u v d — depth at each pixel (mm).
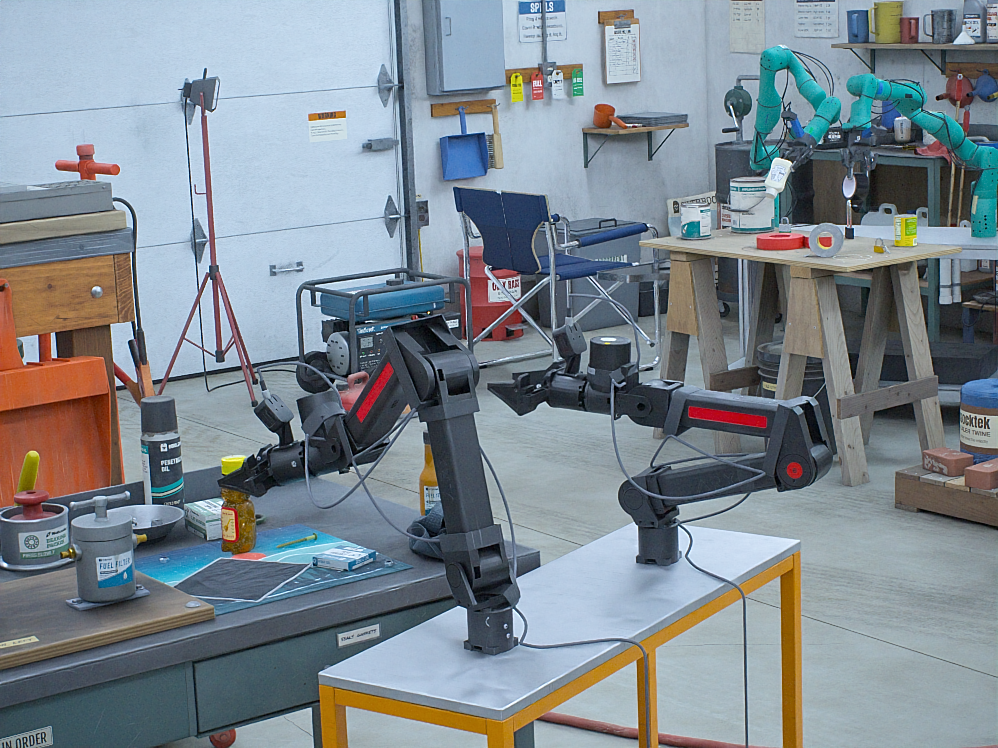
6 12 8402
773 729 4717
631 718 4823
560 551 6217
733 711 4840
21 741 2698
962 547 6081
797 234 7173
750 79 9958
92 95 8673
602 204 10457
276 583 3018
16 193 4068
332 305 8449
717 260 10576
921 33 9526
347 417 2907
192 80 8939
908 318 7066
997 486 6257
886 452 7268
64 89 8595
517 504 6778
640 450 7451
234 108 9078
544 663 2690
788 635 3220
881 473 6980
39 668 2697
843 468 6838
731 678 5062
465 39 9670
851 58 9905
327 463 2955
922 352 7095
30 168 8553
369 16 9426
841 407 6808
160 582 2995
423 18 9668
